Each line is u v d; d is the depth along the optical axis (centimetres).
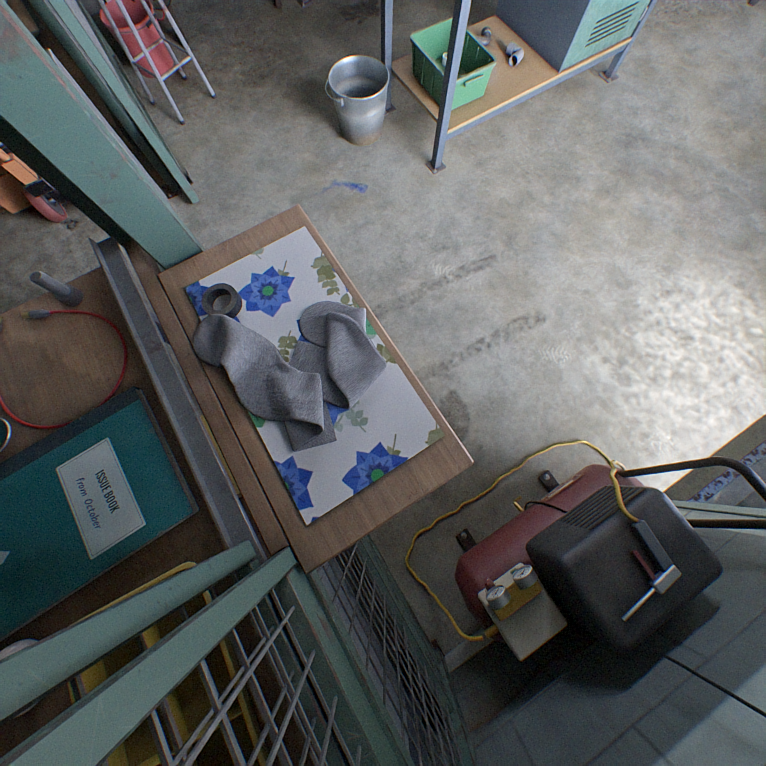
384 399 50.4
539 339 149.0
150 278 57.0
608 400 141.1
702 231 163.1
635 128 181.5
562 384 143.2
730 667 62.5
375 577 92.4
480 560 98.1
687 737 56.8
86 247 165.6
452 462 48.0
